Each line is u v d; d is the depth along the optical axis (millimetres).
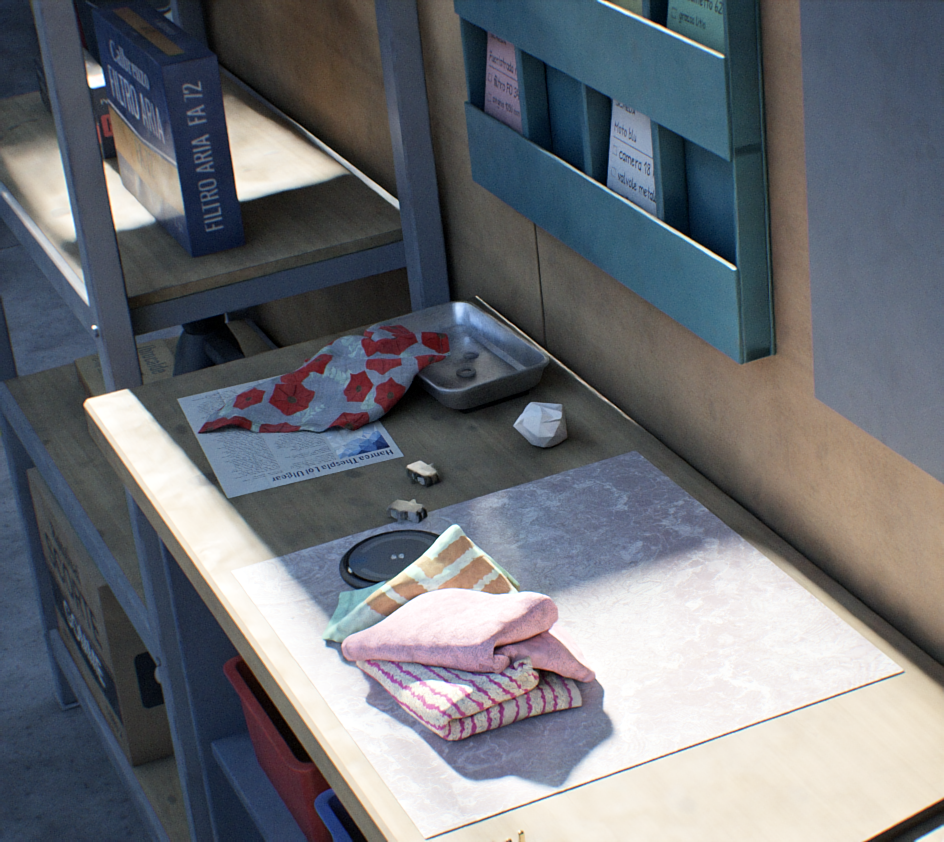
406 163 2377
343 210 2516
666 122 1789
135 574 2640
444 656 1641
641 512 1912
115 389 2332
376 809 1564
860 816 1501
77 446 2974
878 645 1688
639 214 1883
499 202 2274
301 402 2165
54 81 2189
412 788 1581
